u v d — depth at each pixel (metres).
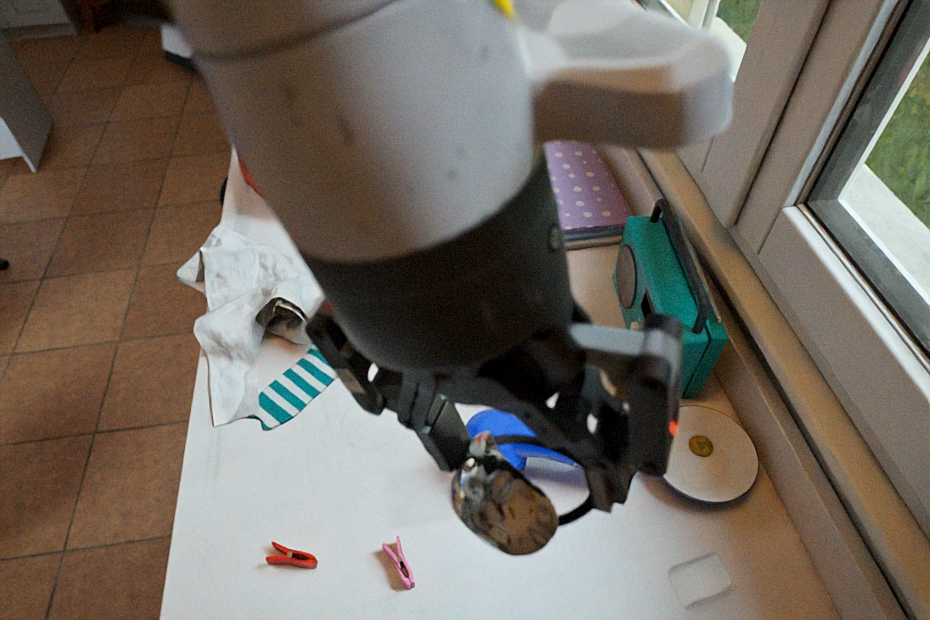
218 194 2.325
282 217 0.144
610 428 0.221
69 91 2.867
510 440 0.294
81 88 2.883
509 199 0.140
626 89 0.131
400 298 0.147
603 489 0.234
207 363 0.710
